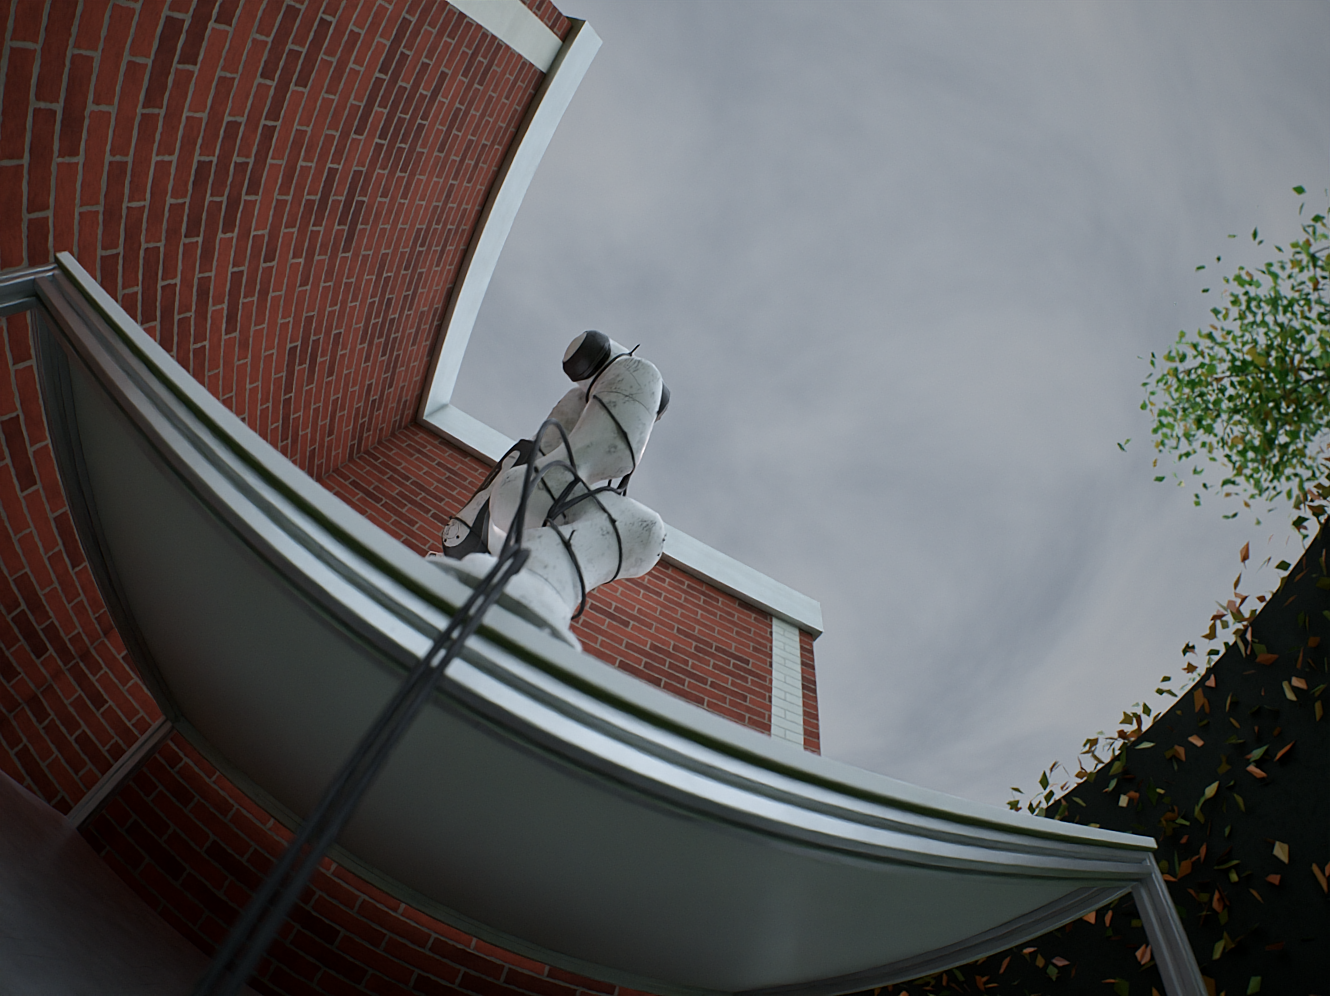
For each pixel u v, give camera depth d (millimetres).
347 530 298
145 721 775
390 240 1656
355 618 265
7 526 455
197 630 474
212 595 407
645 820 381
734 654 2413
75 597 705
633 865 441
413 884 798
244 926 71
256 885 664
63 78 245
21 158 251
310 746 512
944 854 287
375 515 2022
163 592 468
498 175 2100
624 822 390
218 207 812
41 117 248
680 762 302
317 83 855
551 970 864
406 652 266
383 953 708
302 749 531
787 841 291
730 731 320
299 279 1286
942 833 311
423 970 719
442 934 834
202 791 760
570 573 537
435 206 1803
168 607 485
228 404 1210
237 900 599
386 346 2060
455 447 2751
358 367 1917
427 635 292
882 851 284
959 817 323
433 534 2127
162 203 636
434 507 2272
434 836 543
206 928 488
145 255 662
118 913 257
